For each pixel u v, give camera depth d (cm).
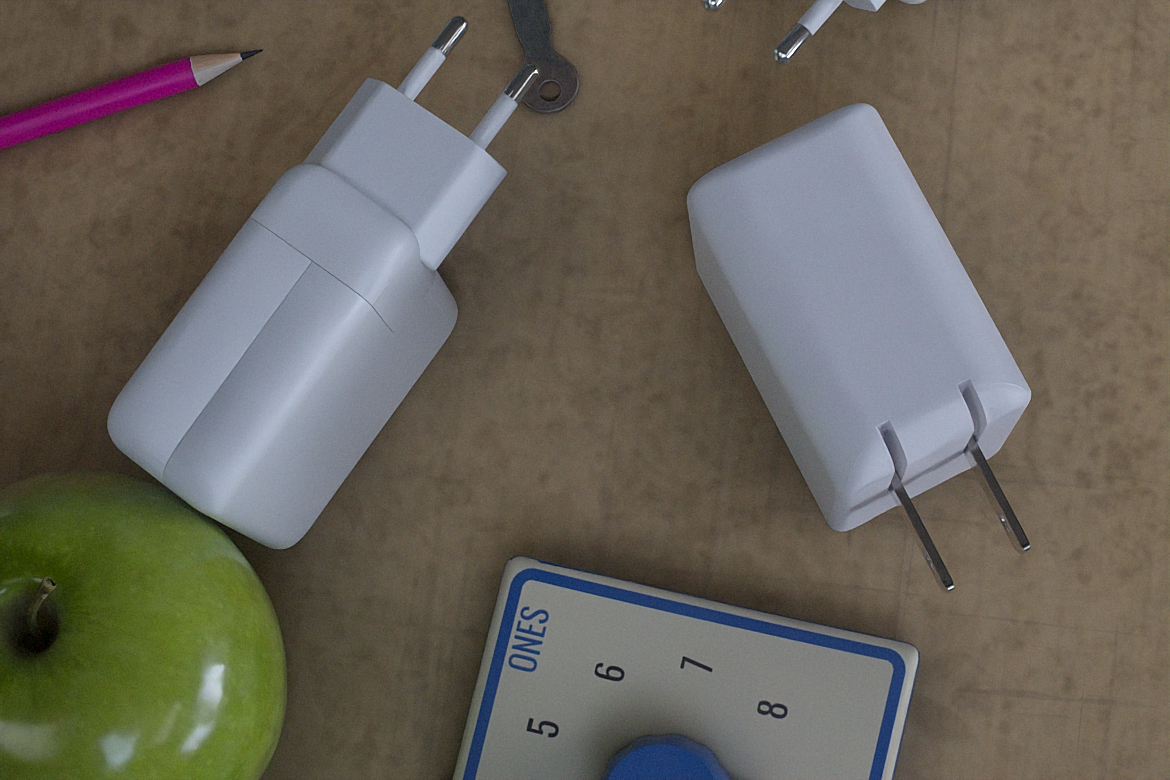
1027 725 38.8
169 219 42.3
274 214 35.5
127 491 35.5
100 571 34.0
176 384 34.7
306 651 39.6
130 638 33.5
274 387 34.6
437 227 36.5
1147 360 40.9
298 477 37.3
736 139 42.5
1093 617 39.4
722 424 40.7
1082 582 39.6
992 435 36.5
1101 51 42.9
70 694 32.9
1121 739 38.7
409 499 40.4
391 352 38.1
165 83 42.5
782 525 40.1
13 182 42.6
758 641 37.9
